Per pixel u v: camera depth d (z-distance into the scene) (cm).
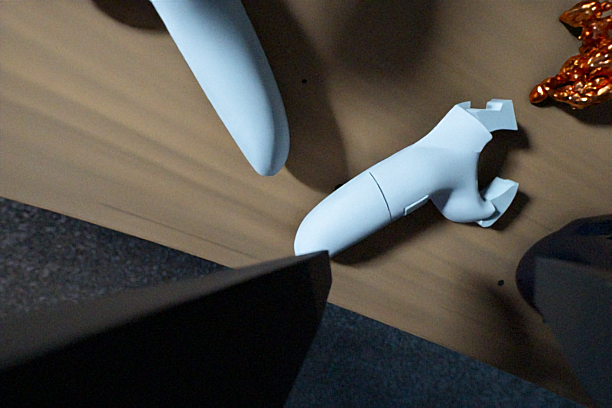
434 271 16.9
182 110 11.8
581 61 12.7
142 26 10.8
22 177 11.9
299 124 12.7
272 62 11.7
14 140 11.5
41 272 107.6
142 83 11.3
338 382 153.0
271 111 9.8
